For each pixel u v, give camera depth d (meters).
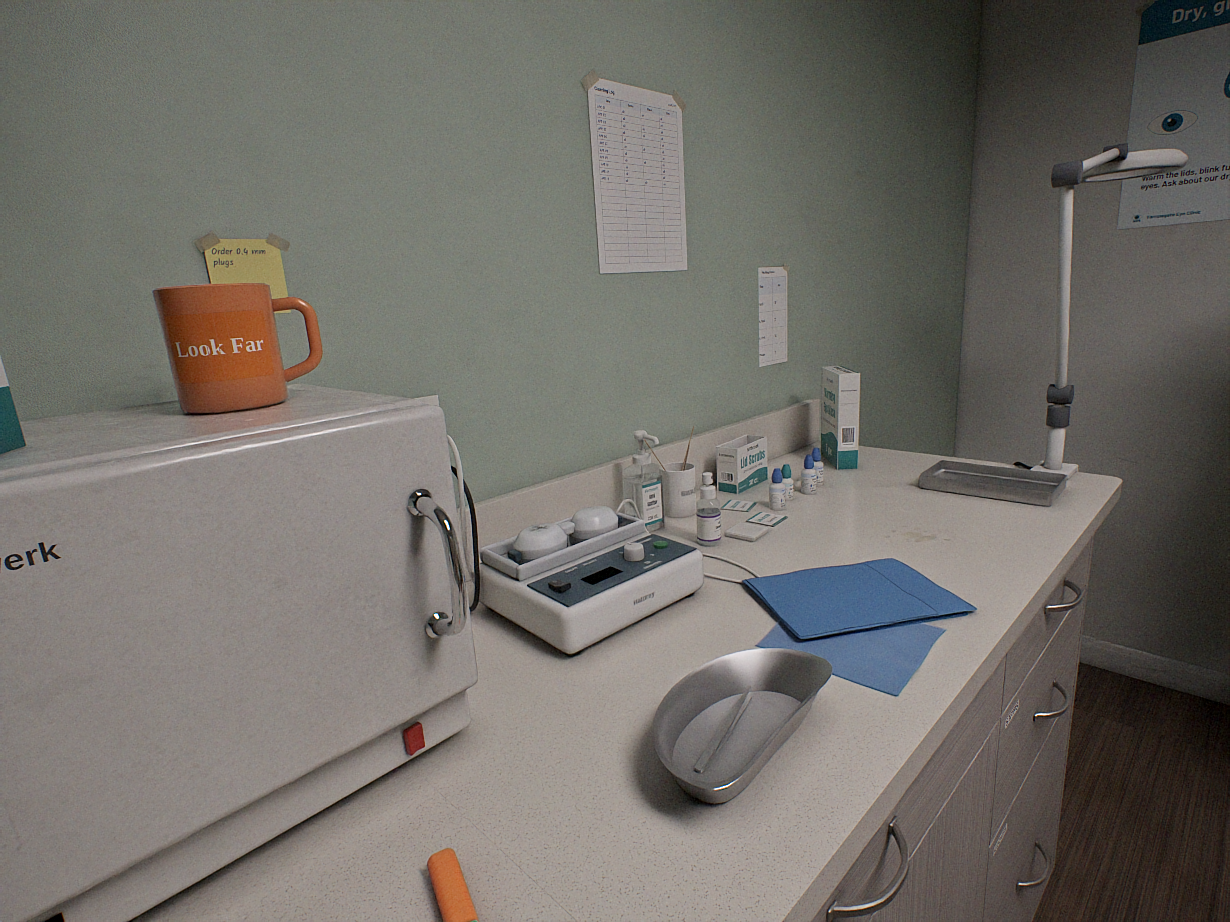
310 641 0.441
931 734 0.553
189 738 0.397
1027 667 0.901
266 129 0.677
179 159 0.629
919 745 0.534
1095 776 1.670
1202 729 1.810
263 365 0.514
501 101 0.865
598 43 0.965
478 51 0.833
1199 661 1.935
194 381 0.494
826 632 0.696
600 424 1.068
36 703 0.344
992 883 0.921
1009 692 0.844
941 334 2.069
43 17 0.550
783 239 1.374
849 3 1.438
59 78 0.562
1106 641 2.093
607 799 0.496
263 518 0.411
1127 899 1.344
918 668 0.634
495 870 0.441
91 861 0.370
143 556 0.369
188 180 0.636
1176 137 1.728
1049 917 1.318
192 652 0.392
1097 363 1.954
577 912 0.407
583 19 0.941
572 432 1.027
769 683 0.608
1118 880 1.387
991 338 2.139
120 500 0.358
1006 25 1.933
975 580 0.805
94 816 0.368
